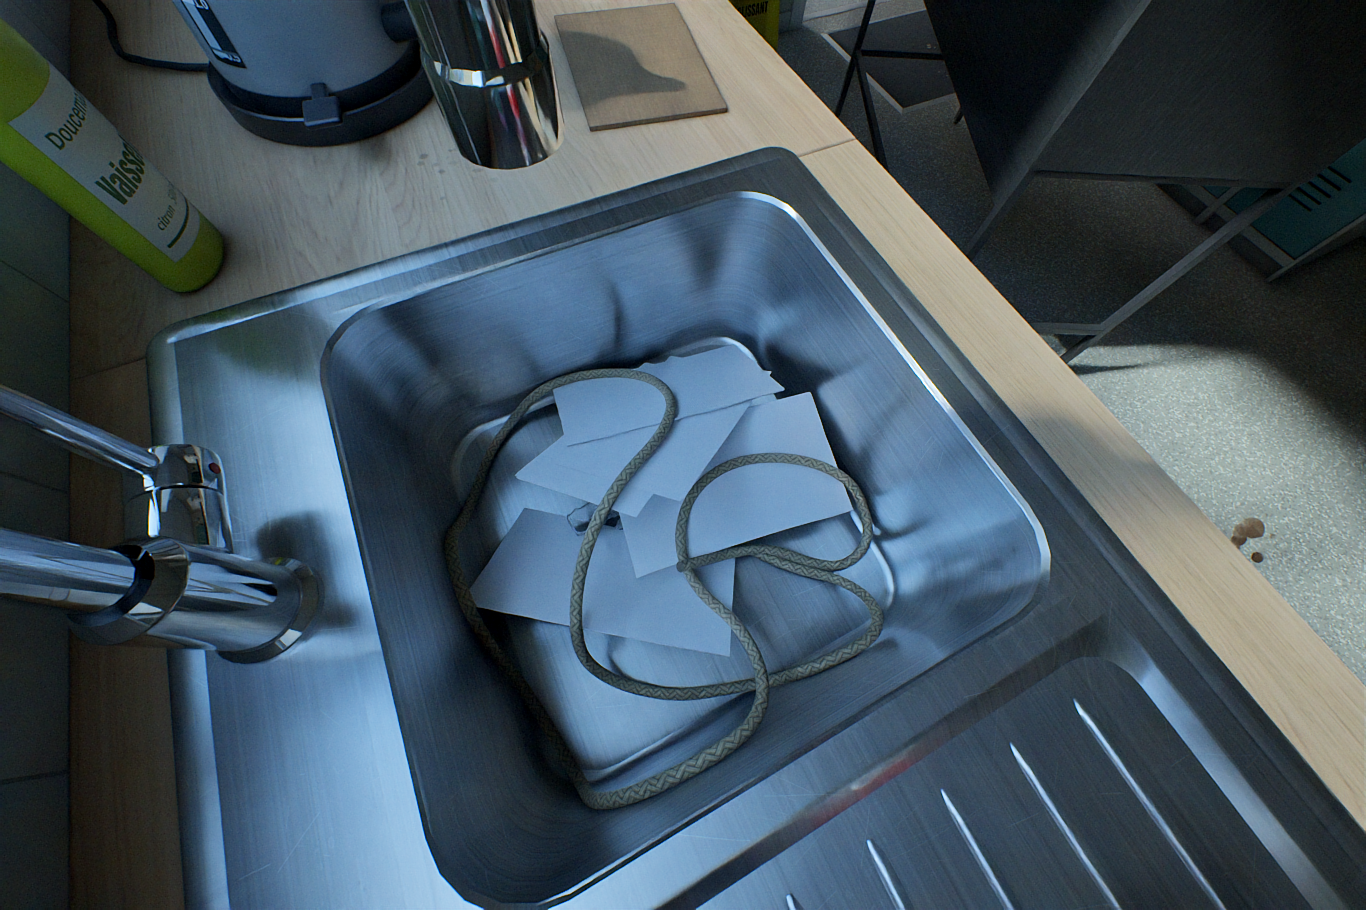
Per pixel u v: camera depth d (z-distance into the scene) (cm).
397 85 41.4
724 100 45.7
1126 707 26.3
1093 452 32.1
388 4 38.3
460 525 41.0
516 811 29.6
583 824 29.7
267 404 30.7
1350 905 22.7
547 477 38.9
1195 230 174.0
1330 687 26.8
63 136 25.9
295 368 31.9
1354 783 24.9
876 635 37.4
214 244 34.7
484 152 10.5
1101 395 143.5
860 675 31.3
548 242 37.3
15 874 19.7
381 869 21.7
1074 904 22.8
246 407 30.6
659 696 39.6
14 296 29.8
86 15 46.9
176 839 22.0
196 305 33.8
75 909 20.9
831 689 31.6
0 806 20.1
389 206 38.4
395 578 29.2
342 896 21.3
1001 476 31.1
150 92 42.7
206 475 23.1
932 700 25.4
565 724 39.3
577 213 38.5
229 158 39.8
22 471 26.1
